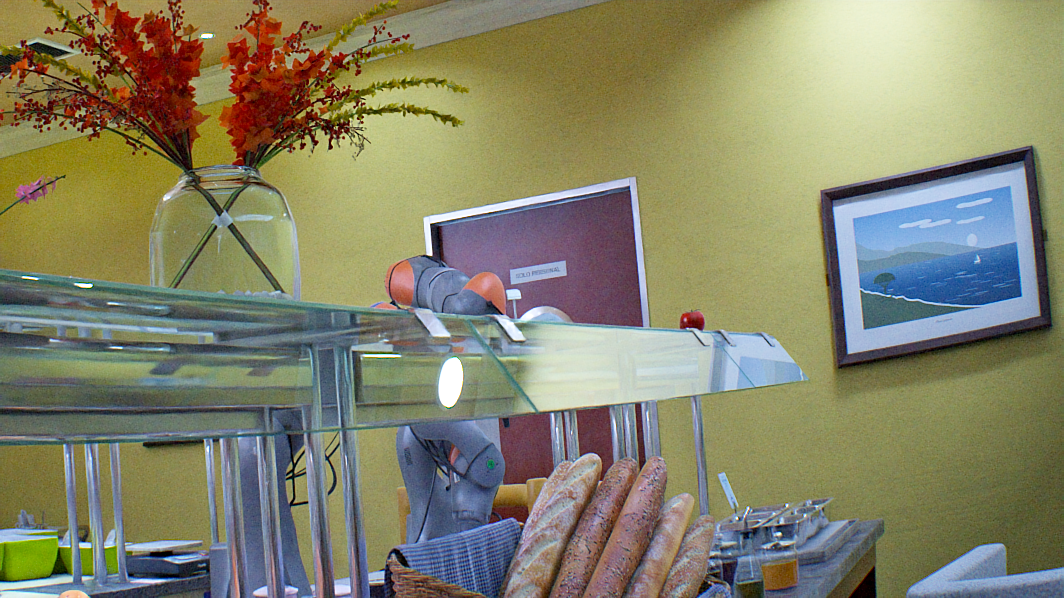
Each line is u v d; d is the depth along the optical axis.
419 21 5.765
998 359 4.392
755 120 5.016
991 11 4.582
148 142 6.518
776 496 4.753
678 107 5.184
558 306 5.381
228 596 3.087
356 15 5.737
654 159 5.204
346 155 5.926
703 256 5.046
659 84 5.237
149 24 1.749
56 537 4.043
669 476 4.981
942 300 4.532
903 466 4.519
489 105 5.605
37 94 6.425
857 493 4.593
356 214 5.857
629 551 1.969
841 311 4.718
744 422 4.864
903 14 4.765
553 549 2.019
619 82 5.325
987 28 4.583
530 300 5.447
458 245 5.649
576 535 2.041
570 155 5.389
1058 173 4.366
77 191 6.721
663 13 5.269
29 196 3.544
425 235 5.666
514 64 5.573
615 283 5.272
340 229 5.887
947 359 4.496
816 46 4.929
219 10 5.491
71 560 3.796
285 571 3.074
